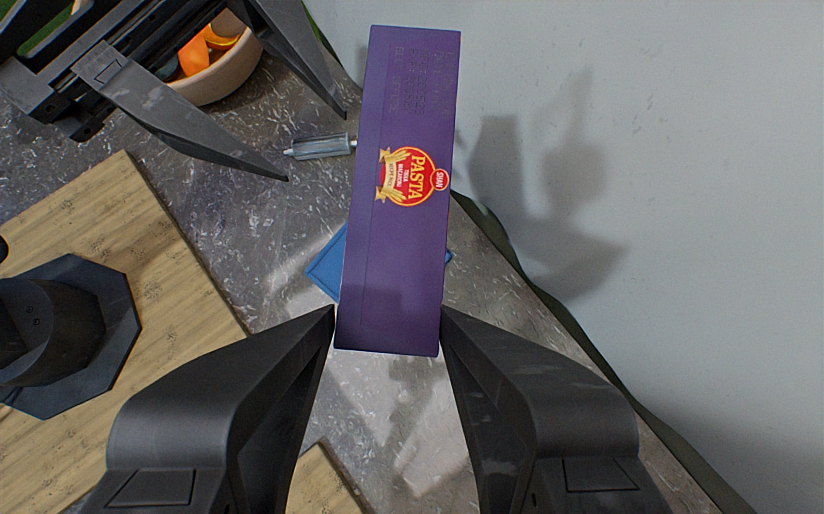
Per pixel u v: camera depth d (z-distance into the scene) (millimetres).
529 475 72
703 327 322
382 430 514
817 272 213
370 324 137
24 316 457
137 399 68
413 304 138
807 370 259
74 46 169
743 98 179
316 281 542
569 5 241
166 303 541
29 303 460
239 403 69
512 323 544
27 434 504
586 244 368
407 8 394
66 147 616
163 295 543
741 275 257
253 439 101
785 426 303
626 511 62
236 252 573
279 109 626
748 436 358
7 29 157
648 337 405
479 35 310
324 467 490
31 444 501
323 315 125
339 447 510
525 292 553
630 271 353
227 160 198
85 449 499
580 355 532
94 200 578
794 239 210
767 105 171
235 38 619
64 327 467
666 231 274
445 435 511
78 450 499
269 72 643
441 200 145
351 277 140
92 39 170
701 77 195
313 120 621
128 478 63
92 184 584
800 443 302
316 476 488
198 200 592
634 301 388
